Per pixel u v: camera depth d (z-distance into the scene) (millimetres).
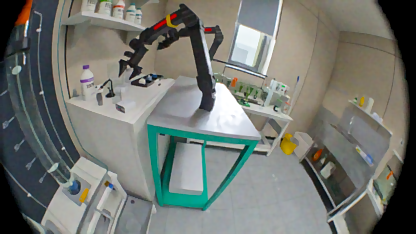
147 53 1187
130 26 518
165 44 741
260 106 1387
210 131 369
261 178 1226
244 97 1387
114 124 363
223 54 1434
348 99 969
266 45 1483
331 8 561
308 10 900
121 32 623
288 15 1046
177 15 362
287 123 1319
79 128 391
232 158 1483
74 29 233
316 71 1399
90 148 455
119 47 677
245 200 945
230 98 714
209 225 687
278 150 1802
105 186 360
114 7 360
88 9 198
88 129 387
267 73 1519
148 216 501
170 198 741
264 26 1255
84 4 168
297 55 1332
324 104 1584
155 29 412
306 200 860
